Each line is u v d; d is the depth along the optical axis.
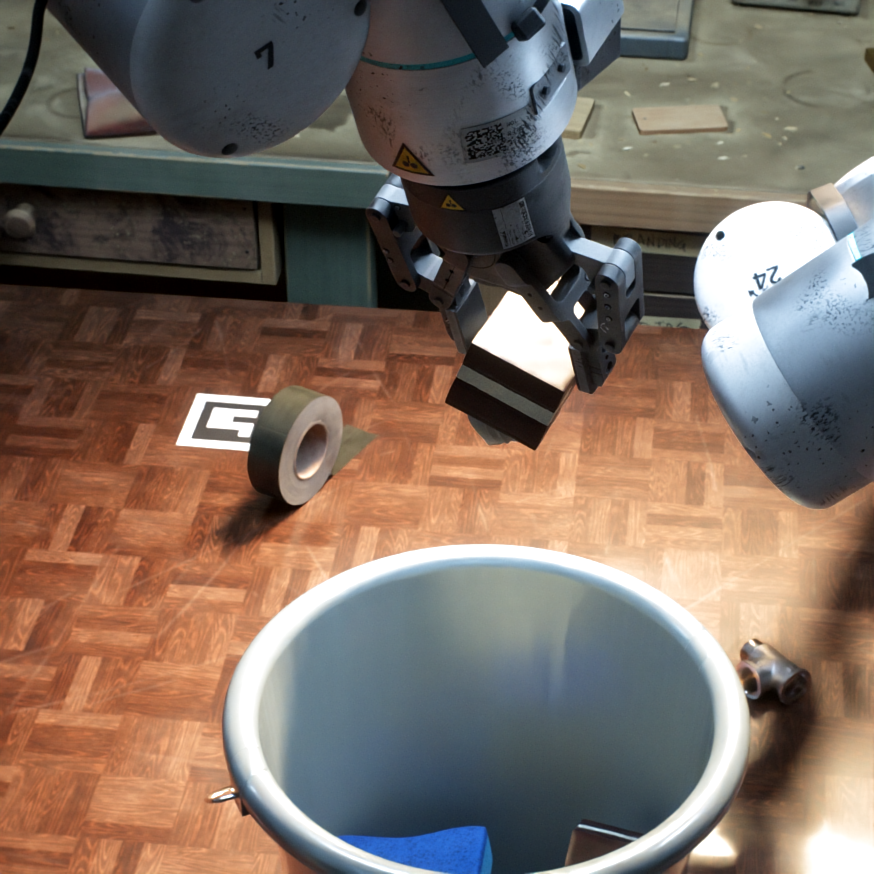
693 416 1.880
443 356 1.959
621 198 2.053
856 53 2.291
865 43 2.312
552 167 0.950
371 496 1.784
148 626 1.648
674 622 1.237
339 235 2.177
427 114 0.883
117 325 2.003
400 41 0.851
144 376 1.933
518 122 0.895
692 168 2.079
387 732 1.329
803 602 1.671
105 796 1.498
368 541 1.735
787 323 0.940
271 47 0.800
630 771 1.308
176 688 1.590
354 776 1.326
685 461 1.825
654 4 2.318
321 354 1.962
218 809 1.488
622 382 1.924
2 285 2.063
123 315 2.018
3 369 1.942
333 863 1.085
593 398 1.903
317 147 2.115
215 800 1.143
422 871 1.076
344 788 1.323
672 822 1.103
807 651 1.623
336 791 1.317
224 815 1.483
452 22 0.843
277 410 1.728
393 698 1.319
